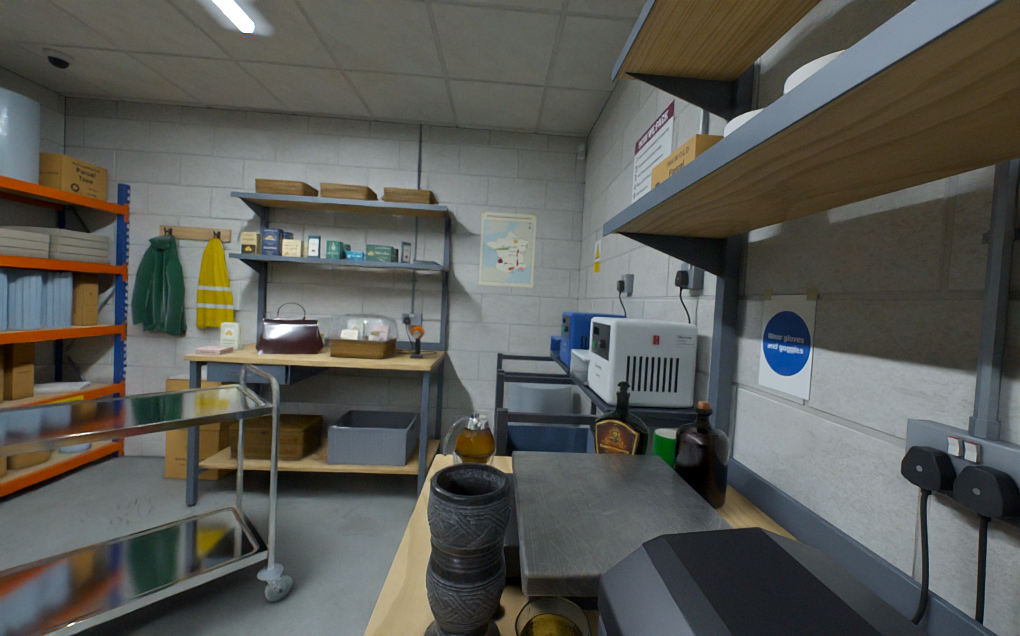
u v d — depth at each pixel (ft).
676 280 4.112
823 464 2.408
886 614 1.091
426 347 9.713
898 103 1.115
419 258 9.794
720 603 1.077
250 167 9.501
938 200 1.848
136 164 9.355
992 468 1.500
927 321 1.869
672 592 1.158
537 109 8.607
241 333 8.281
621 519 2.026
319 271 9.671
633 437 2.995
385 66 7.287
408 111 9.025
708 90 3.272
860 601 1.109
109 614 4.200
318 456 8.396
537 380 5.319
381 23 6.133
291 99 8.752
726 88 3.280
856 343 2.230
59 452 8.685
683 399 3.728
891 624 1.038
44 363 9.073
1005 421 1.566
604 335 3.890
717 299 3.364
